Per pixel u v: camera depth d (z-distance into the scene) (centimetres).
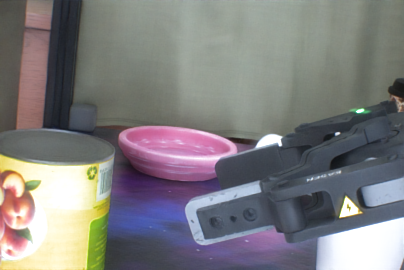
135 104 98.4
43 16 109.1
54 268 45.8
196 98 97.1
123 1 95.0
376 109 39.9
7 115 73.8
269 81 98.6
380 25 98.3
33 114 113.8
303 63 98.3
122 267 56.8
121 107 98.5
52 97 92.4
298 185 33.2
